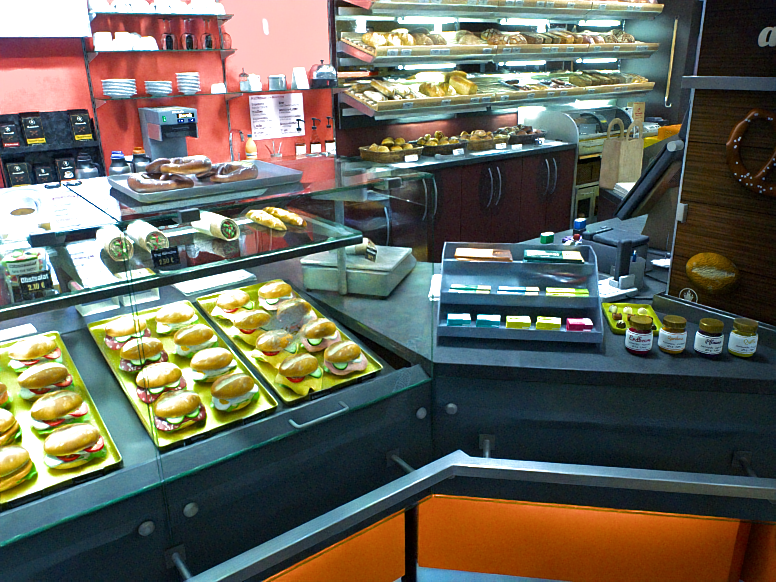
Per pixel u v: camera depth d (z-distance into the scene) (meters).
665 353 1.663
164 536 1.313
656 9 6.071
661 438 1.625
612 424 1.633
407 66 5.063
